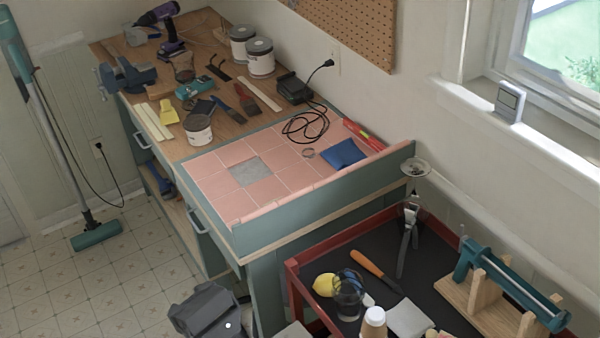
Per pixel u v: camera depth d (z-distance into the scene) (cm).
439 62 142.6
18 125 257.8
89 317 250.8
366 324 130.5
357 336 138.1
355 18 163.6
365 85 177.7
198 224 214.1
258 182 173.6
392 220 166.5
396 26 152.1
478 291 131.9
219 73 224.0
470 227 157.9
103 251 280.4
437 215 170.1
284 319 182.2
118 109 271.9
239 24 228.1
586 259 125.5
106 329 245.3
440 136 154.2
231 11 252.0
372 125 183.6
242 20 244.9
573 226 125.0
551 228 131.1
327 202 158.7
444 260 153.8
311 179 172.8
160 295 257.0
